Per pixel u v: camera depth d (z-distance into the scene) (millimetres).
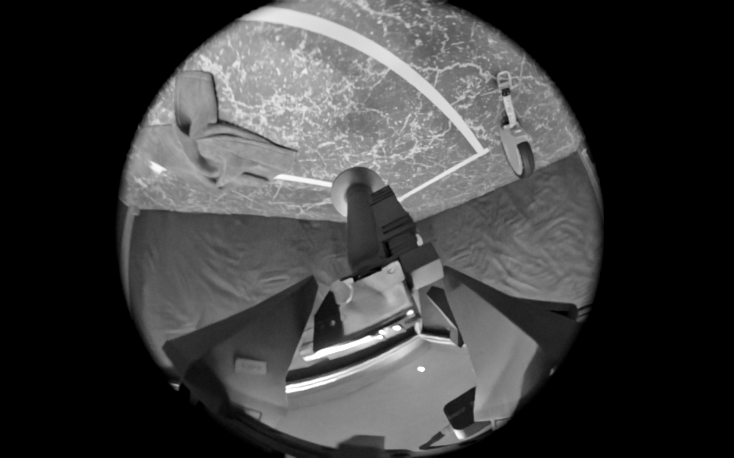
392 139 271
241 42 61
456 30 66
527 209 396
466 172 392
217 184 266
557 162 260
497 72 104
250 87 126
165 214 307
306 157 292
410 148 298
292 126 213
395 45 104
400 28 80
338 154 299
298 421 709
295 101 170
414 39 93
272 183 354
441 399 858
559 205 278
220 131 159
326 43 98
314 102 179
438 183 452
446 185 467
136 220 208
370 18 70
